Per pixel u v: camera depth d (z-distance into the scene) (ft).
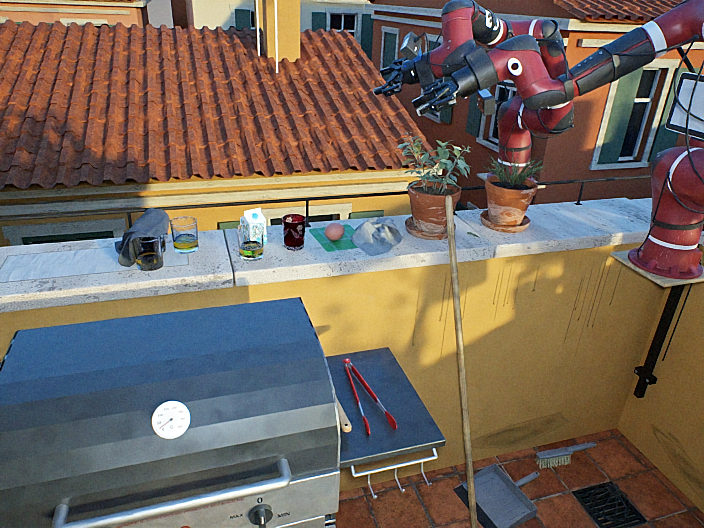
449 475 7.276
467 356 6.545
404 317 5.968
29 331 3.831
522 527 6.593
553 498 7.001
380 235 5.695
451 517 6.680
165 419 3.256
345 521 6.567
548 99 4.487
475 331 6.396
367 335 5.923
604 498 7.076
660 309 7.216
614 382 7.687
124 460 3.159
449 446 7.212
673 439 7.226
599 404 7.817
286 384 3.546
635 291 6.943
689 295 6.767
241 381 3.515
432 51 5.164
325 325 5.689
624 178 7.153
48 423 3.142
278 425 3.428
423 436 4.057
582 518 6.744
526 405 7.317
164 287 4.853
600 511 6.890
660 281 5.110
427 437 4.049
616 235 6.276
